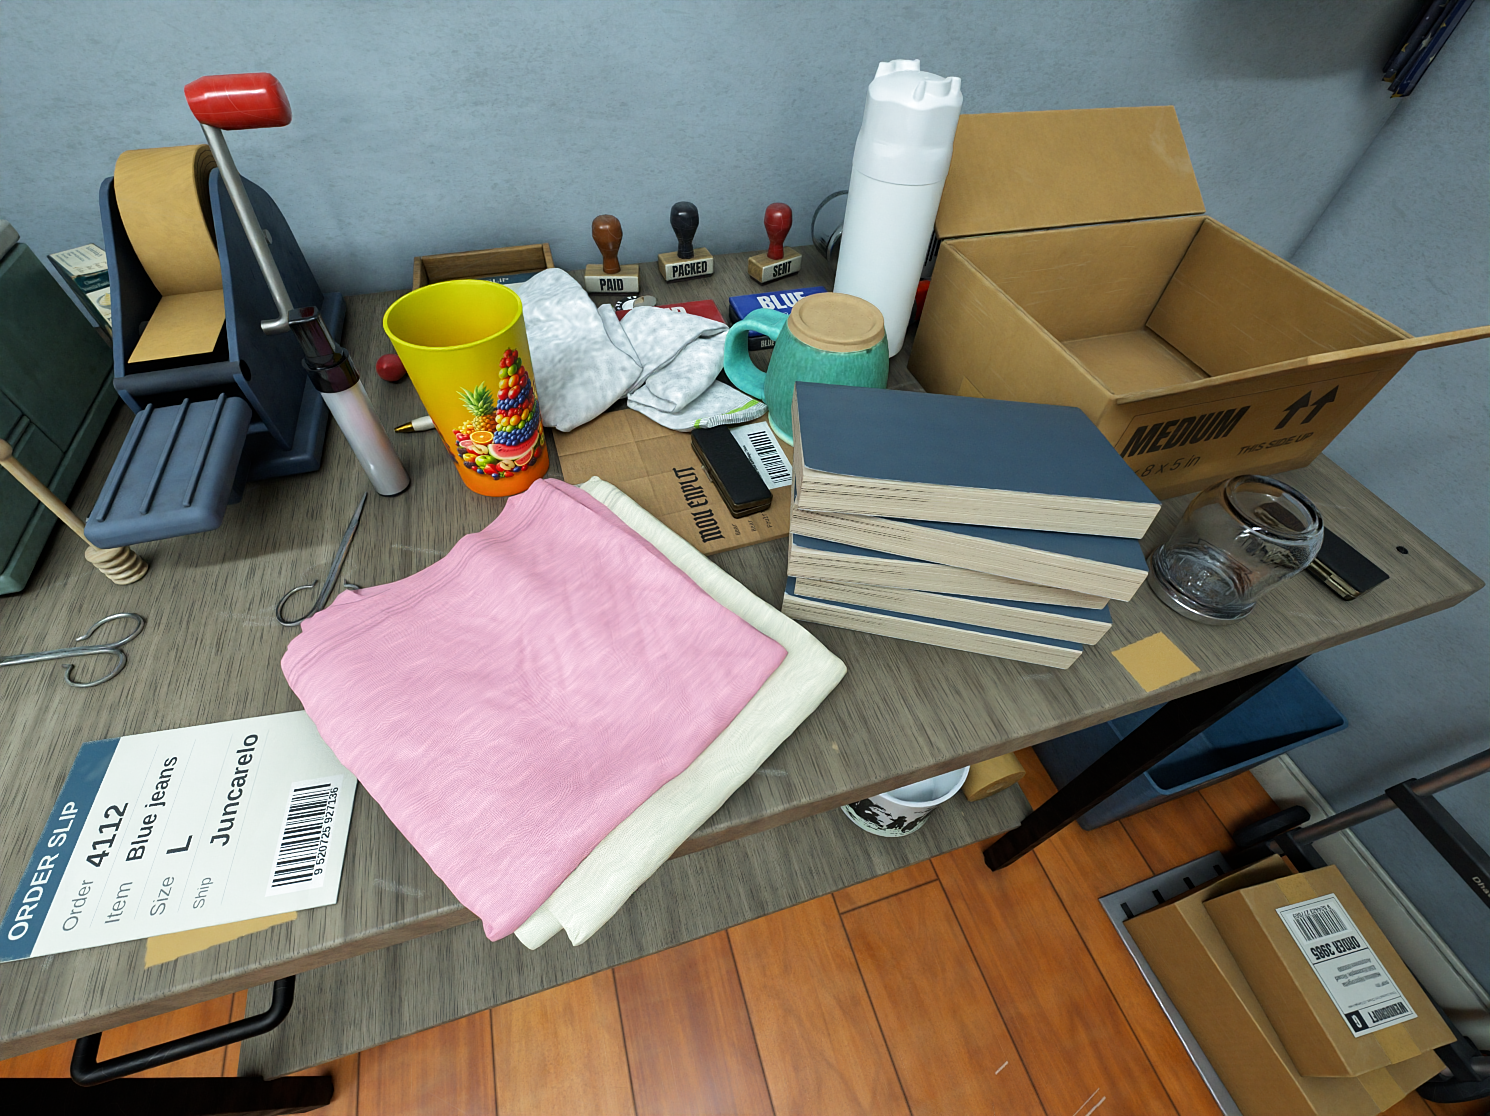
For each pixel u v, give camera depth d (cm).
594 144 60.8
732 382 52.5
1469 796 93.1
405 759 30.0
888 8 59.4
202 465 36.2
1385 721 102.2
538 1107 90.2
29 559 38.9
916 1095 92.6
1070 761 116.1
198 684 35.4
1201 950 92.3
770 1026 97.4
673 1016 97.7
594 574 37.4
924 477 30.7
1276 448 47.2
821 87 62.9
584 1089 91.7
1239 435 44.0
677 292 65.0
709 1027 97.0
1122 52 68.8
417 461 47.7
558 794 29.1
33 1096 49.3
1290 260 101.7
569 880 27.8
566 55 55.0
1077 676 38.0
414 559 41.7
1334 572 42.2
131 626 37.6
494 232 64.1
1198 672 38.5
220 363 39.9
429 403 39.3
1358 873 109.7
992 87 67.7
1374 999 80.3
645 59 56.9
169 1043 31.7
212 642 37.2
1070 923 108.0
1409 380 90.2
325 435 49.1
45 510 40.9
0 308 40.4
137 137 50.4
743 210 69.9
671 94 59.6
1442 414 87.4
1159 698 38.8
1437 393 87.4
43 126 48.1
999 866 108.9
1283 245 98.7
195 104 36.2
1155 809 121.0
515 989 83.3
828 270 69.2
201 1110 65.7
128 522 33.4
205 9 46.2
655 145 62.5
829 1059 95.0
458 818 28.5
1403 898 103.9
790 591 38.0
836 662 36.0
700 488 46.4
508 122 57.4
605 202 65.1
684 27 56.0
